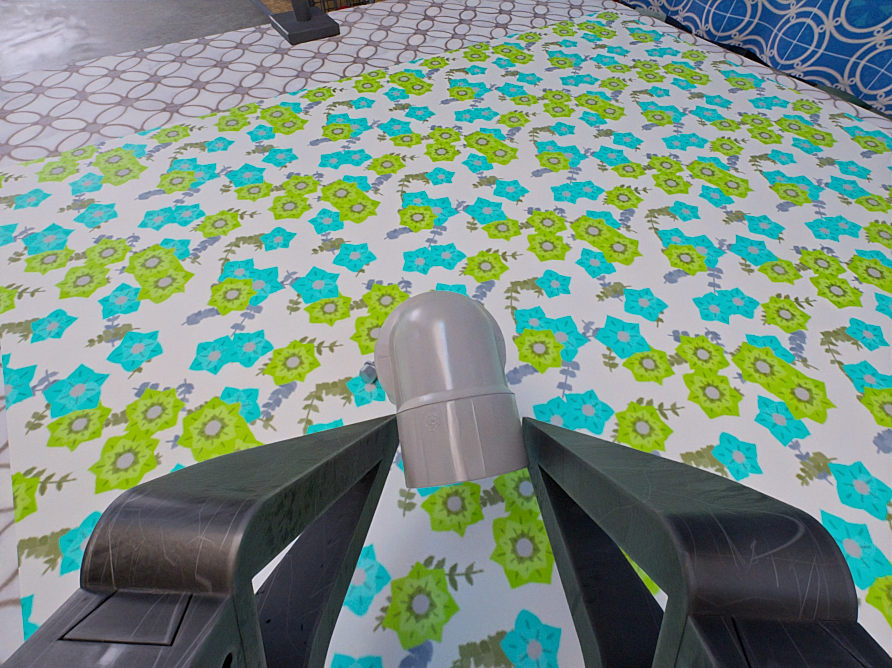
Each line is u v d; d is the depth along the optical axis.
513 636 0.155
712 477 0.066
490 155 0.334
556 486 0.101
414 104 0.377
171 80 0.394
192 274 0.252
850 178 0.330
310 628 0.074
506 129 0.357
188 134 0.339
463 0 0.537
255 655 0.054
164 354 0.220
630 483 0.064
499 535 0.174
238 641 0.050
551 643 0.154
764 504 0.055
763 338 0.237
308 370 0.217
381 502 0.180
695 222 0.294
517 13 0.516
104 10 2.245
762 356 0.230
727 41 0.479
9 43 1.985
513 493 0.184
